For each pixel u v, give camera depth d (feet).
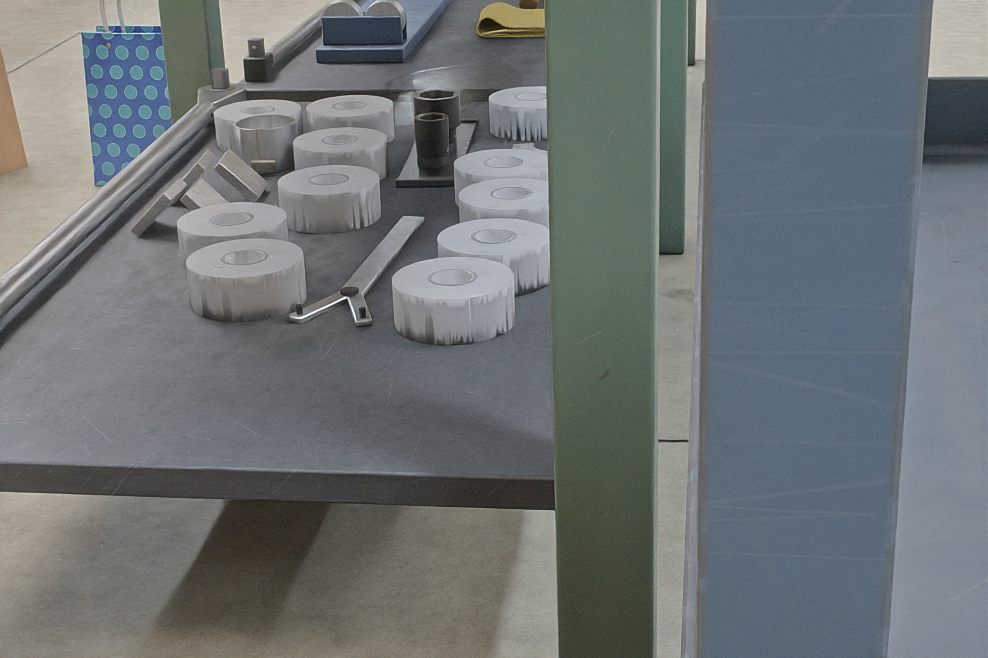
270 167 5.454
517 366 3.887
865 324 0.601
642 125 2.831
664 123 6.278
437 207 5.081
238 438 3.567
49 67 10.128
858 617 0.649
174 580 4.245
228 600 4.142
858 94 0.569
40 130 8.672
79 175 7.838
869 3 0.556
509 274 4.129
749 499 0.635
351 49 7.025
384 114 5.759
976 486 1.391
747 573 0.648
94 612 4.110
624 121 2.833
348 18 7.052
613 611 3.217
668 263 6.389
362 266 4.533
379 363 3.933
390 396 3.749
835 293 0.598
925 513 1.350
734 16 0.564
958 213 2.080
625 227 2.907
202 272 4.221
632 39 2.776
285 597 4.147
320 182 5.023
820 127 0.575
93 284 4.527
